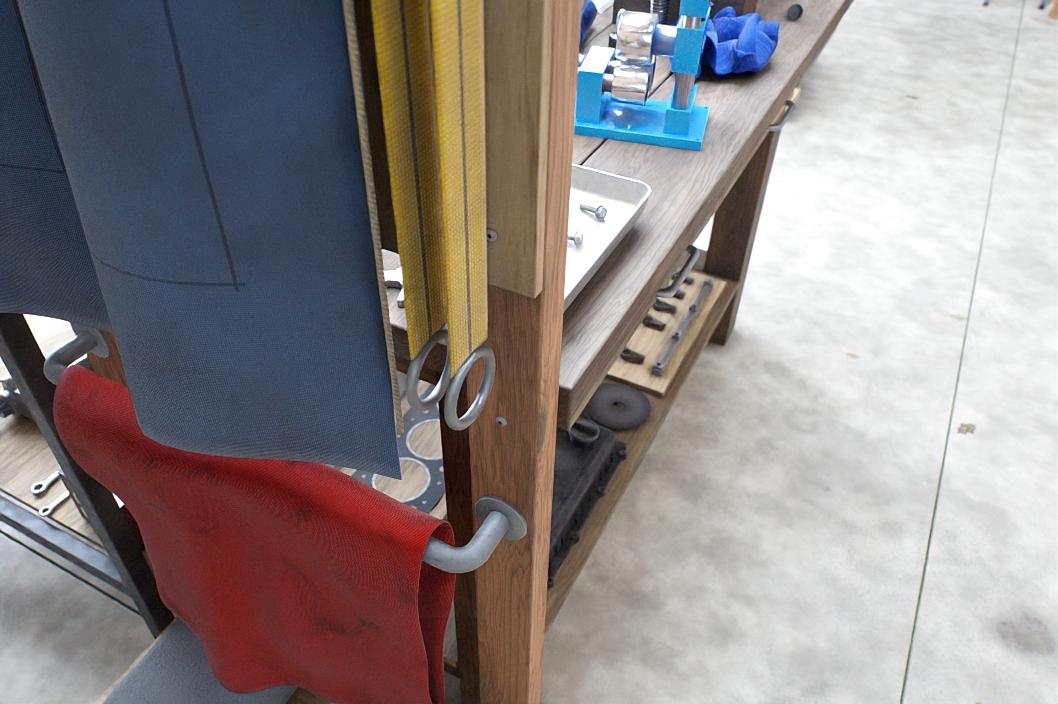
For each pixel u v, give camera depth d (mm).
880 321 2091
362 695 938
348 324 521
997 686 1352
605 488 1405
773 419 1817
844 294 2178
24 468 1395
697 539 1568
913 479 1690
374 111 495
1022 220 2478
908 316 2109
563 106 466
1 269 700
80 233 646
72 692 1323
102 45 410
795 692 1339
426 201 470
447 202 425
